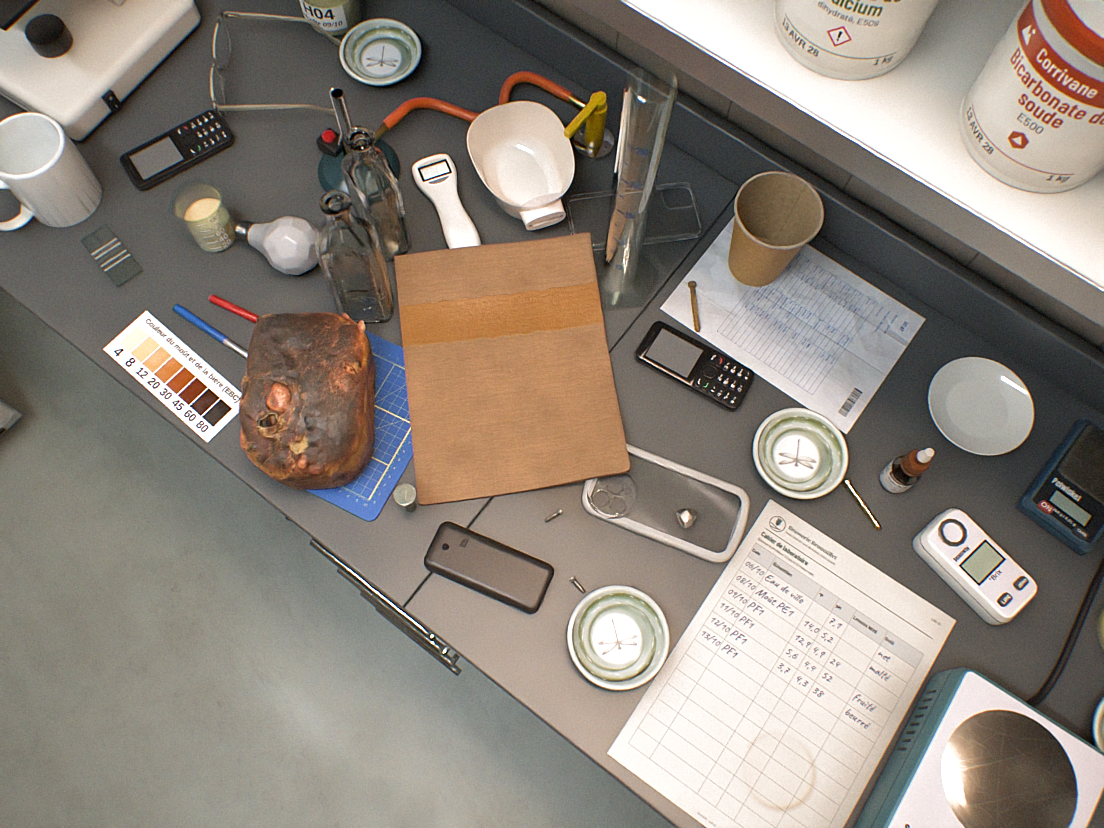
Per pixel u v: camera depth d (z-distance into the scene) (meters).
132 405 1.935
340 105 0.967
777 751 0.876
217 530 1.849
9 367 1.958
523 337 1.013
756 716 0.886
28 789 1.682
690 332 1.024
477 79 1.134
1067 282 0.605
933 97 0.647
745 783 0.866
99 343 1.005
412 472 0.963
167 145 1.082
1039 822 0.797
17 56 1.070
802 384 1.005
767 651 0.907
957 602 0.929
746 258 0.990
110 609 1.793
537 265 1.034
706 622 0.915
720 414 0.992
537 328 1.017
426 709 1.742
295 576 1.822
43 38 1.053
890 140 0.634
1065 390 1.006
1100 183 0.626
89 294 1.025
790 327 1.028
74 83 1.059
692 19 0.666
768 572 0.933
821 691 0.895
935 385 0.995
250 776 1.697
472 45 1.151
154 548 1.835
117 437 1.911
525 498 0.956
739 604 0.922
